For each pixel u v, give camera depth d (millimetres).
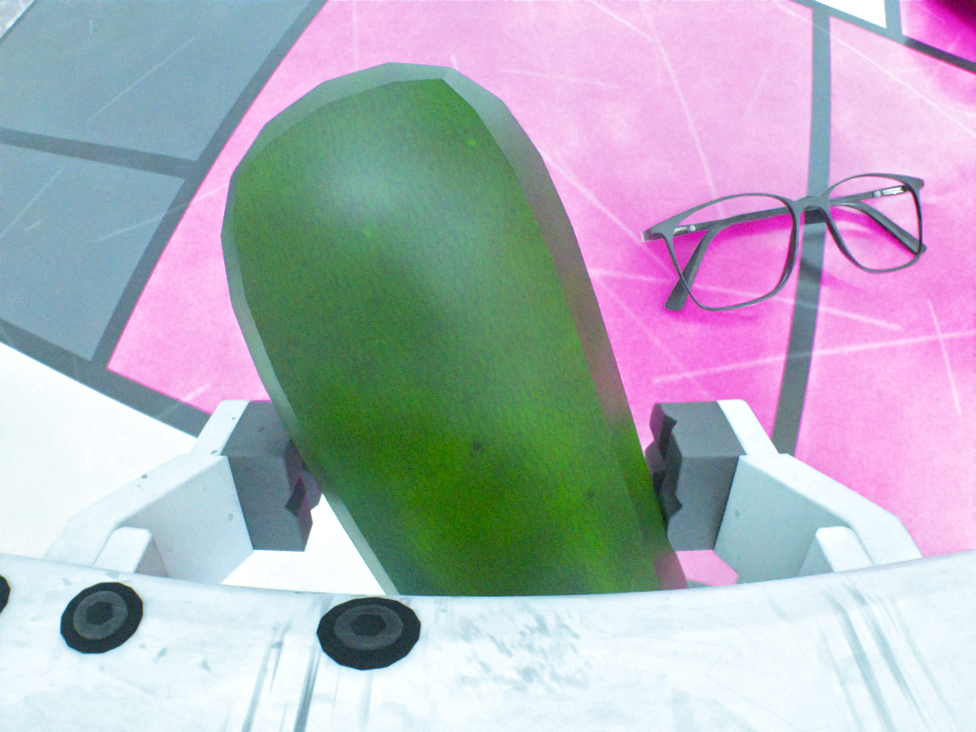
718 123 270
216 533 83
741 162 262
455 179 63
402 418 68
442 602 52
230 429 88
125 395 237
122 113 290
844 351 232
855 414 224
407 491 72
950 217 253
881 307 238
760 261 246
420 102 63
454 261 64
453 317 65
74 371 241
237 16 310
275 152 63
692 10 297
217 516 83
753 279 244
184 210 265
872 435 221
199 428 231
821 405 226
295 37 299
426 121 62
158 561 66
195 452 83
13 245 267
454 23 296
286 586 212
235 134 278
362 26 298
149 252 259
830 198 256
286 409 75
